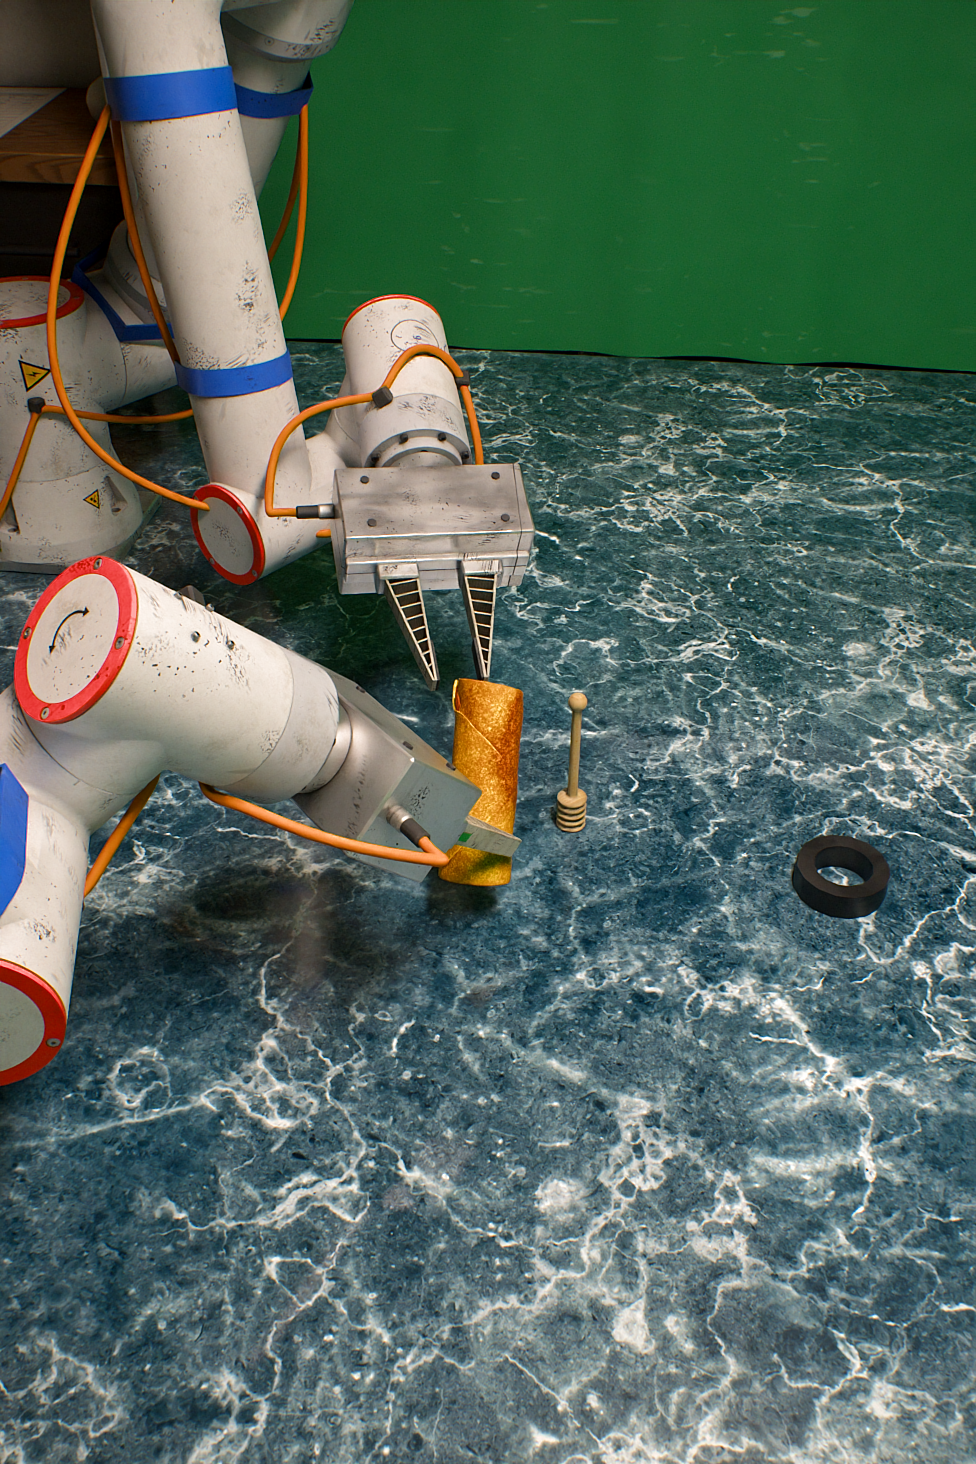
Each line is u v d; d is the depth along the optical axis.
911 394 1.511
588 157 1.478
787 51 1.388
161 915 0.859
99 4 0.822
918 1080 0.755
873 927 0.850
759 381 1.541
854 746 0.998
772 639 1.113
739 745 0.999
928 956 0.830
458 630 1.124
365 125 1.490
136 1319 0.643
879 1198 0.695
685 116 1.435
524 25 1.403
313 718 0.660
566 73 1.429
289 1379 0.620
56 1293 0.654
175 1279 0.659
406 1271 0.663
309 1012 0.795
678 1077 0.757
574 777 0.900
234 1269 0.664
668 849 0.908
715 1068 0.762
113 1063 0.765
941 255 1.492
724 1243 0.675
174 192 0.867
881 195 1.467
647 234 1.511
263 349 0.931
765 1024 0.787
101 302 1.141
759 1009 0.796
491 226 1.531
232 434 0.951
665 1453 0.594
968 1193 0.697
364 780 0.686
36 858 0.583
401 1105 0.742
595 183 1.494
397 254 1.572
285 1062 0.765
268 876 0.887
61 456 1.153
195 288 0.899
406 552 0.899
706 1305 0.649
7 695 0.623
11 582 1.187
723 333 1.581
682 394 1.511
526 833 0.921
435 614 1.144
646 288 1.548
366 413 0.954
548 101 1.447
